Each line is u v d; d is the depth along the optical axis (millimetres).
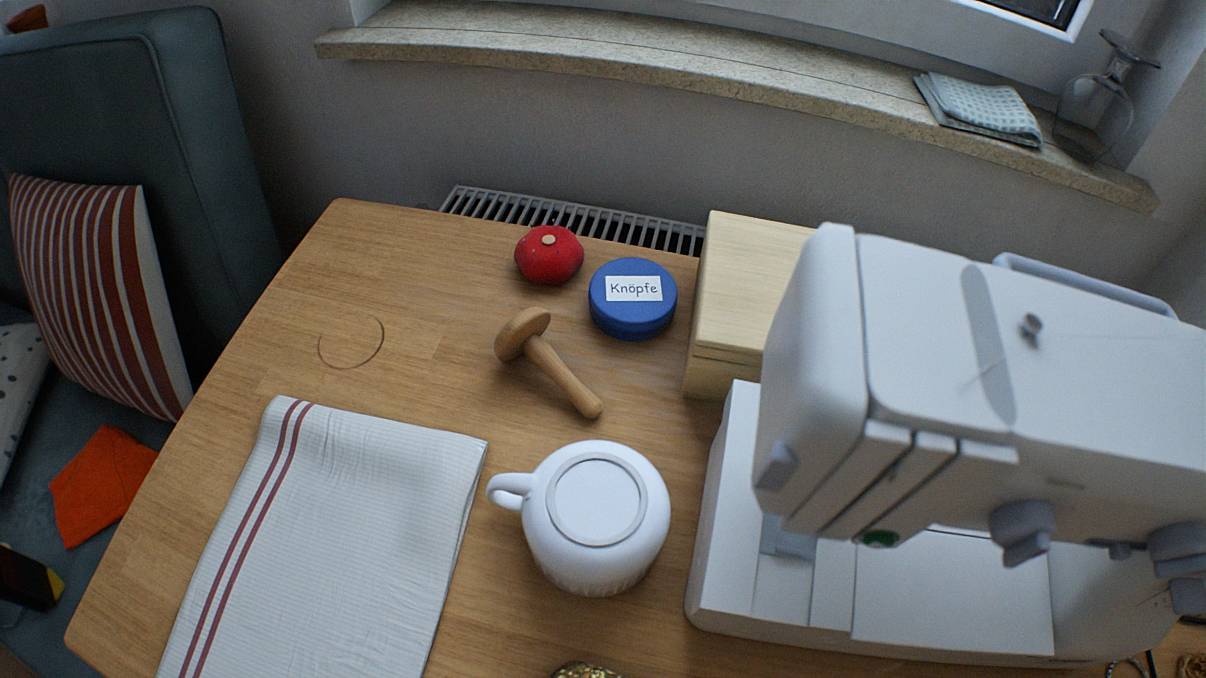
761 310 454
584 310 561
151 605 363
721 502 348
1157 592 233
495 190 809
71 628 338
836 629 295
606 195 767
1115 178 486
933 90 535
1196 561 170
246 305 780
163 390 734
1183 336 207
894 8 536
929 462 187
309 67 698
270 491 427
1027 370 195
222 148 654
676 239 723
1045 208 579
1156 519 182
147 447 754
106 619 349
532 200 757
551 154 734
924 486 202
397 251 610
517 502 420
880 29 560
